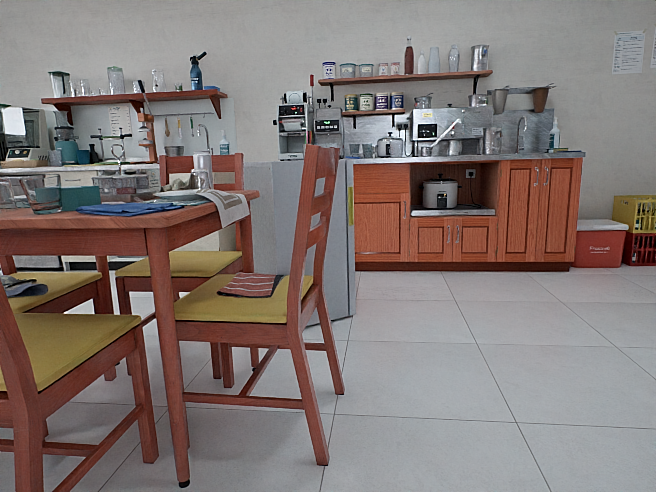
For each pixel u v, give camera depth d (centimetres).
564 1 318.8
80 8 364.5
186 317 119.2
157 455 127.3
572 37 322.9
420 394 157.1
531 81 332.4
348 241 224.8
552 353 185.6
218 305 124.0
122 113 377.6
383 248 316.5
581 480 113.9
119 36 365.1
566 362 177.4
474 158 292.2
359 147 358.4
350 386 164.1
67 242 105.9
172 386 109.2
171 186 159.6
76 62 374.4
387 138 326.7
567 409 145.3
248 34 351.7
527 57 329.4
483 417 142.3
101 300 167.6
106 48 368.6
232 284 141.1
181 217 104.4
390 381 166.8
